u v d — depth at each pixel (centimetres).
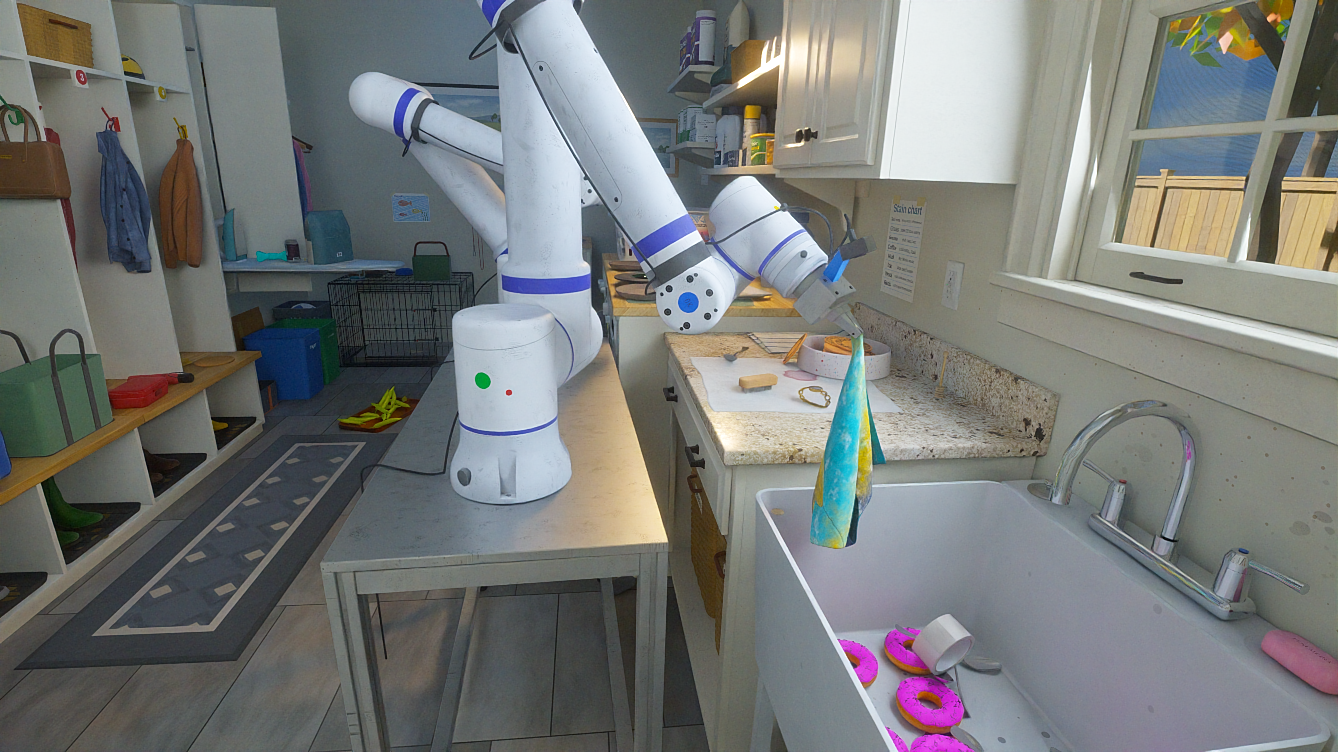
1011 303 130.2
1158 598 85.0
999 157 124.6
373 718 90.1
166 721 161.3
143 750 152.7
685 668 186.8
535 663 186.8
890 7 115.9
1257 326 83.6
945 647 104.2
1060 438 119.1
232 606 204.6
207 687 172.8
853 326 97.2
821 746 82.2
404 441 119.4
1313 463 76.1
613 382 157.7
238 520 255.0
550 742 160.5
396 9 447.4
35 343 227.6
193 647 186.1
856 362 98.1
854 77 129.0
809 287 96.4
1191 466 85.7
